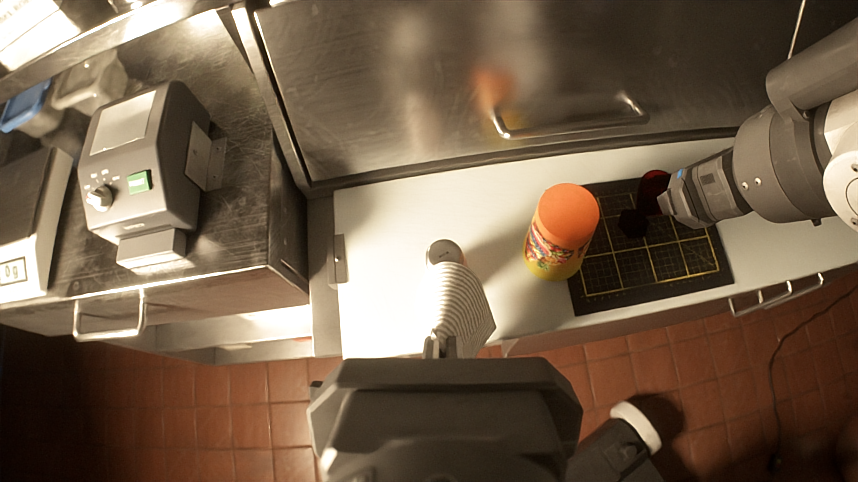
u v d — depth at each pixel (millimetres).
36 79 420
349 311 541
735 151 266
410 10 440
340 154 567
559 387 167
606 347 1393
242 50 483
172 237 460
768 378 1276
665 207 396
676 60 491
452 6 440
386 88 506
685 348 1357
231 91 564
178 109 458
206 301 576
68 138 586
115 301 511
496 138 568
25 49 406
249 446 1386
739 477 1174
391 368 181
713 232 526
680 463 1226
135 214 428
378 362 187
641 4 439
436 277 314
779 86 200
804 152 199
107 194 416
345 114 526
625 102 536
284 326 1018
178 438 1410
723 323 1367
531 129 514
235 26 445
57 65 413
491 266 544
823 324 1305
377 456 109
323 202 623
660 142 588
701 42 471
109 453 1404
